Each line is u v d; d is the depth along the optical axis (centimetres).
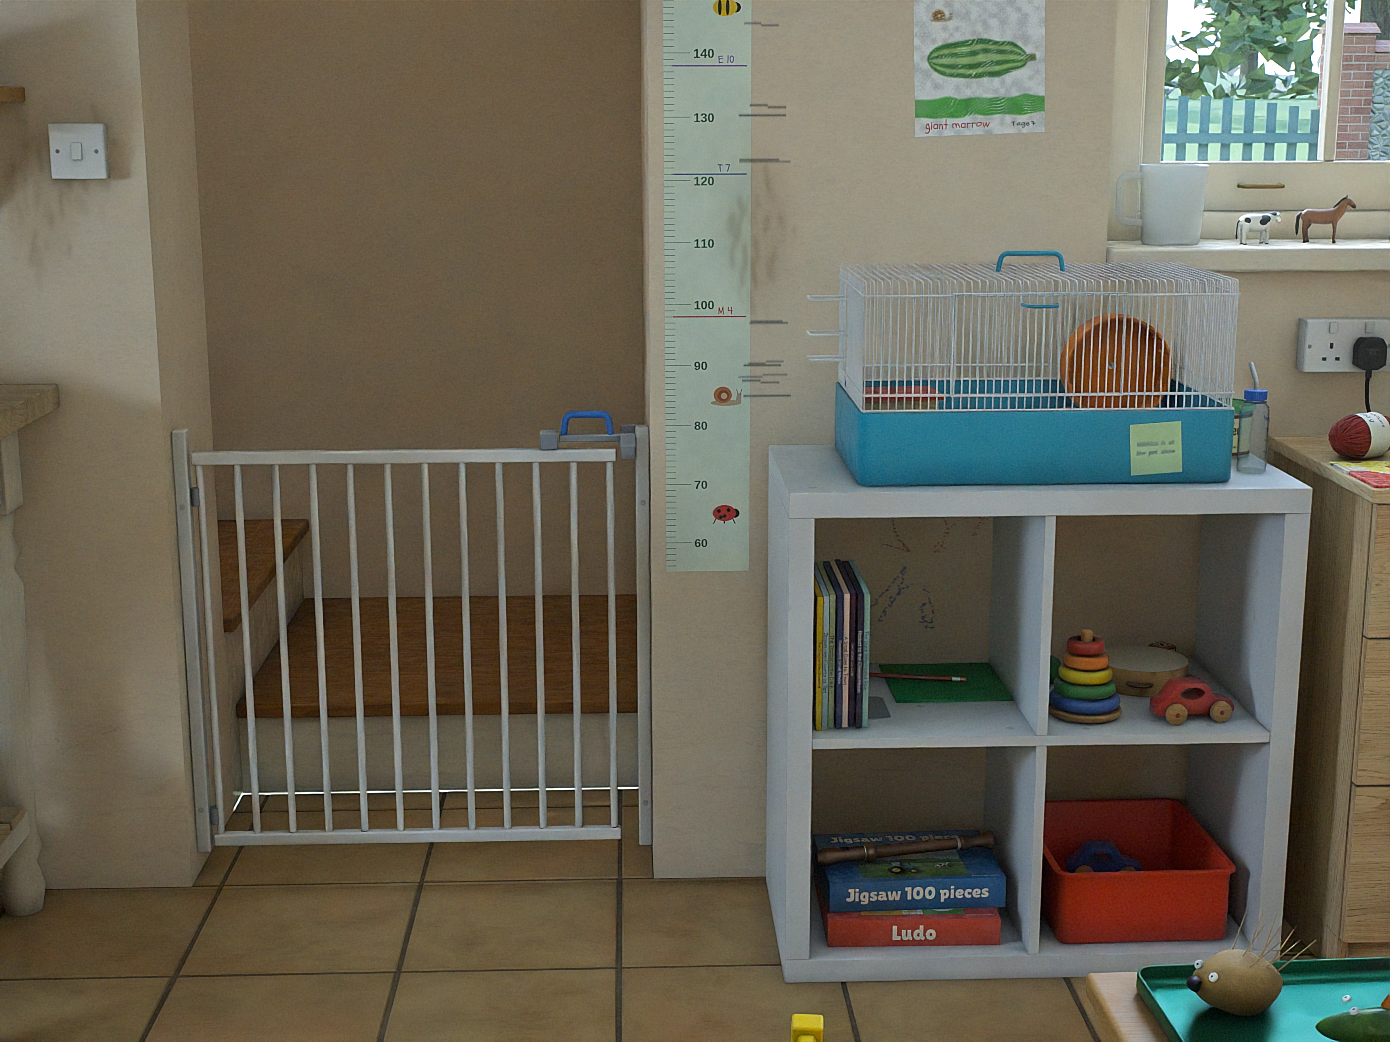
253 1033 272.9
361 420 431.2
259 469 432.7
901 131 301.9
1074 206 305.6
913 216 304.9
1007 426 274.7
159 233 306.6
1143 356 304.6
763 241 304.8
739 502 313.8
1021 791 293.0
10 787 307.4
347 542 437.2
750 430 311.4
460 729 366.5
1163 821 320.7
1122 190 320.3
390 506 317.3
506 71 415.9
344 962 295.4
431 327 427.3
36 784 319.6
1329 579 289.1
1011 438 275.1
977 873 296.0
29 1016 278.2
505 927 307.9
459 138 418.6
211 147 416.9
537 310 427.4
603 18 414.3
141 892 321.8
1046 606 277.3
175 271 317.2
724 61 298.4
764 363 308.9
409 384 429.9
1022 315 303.8
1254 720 288.3
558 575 440.9
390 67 414.7
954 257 306.6
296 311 425.3
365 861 334.7
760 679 320.7
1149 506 274.3
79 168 295.6
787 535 275.0
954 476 275.9
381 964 294.7
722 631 318.6
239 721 364.4
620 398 432.5
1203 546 314.8
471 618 421.5
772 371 309.4
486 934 305.3
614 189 422.3
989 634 320.6
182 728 318.9
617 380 431.6
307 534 436.4
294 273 423.5
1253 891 291.2
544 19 413.8
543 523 438.1
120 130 297.1
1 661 302.4
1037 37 299.5
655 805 324.8
